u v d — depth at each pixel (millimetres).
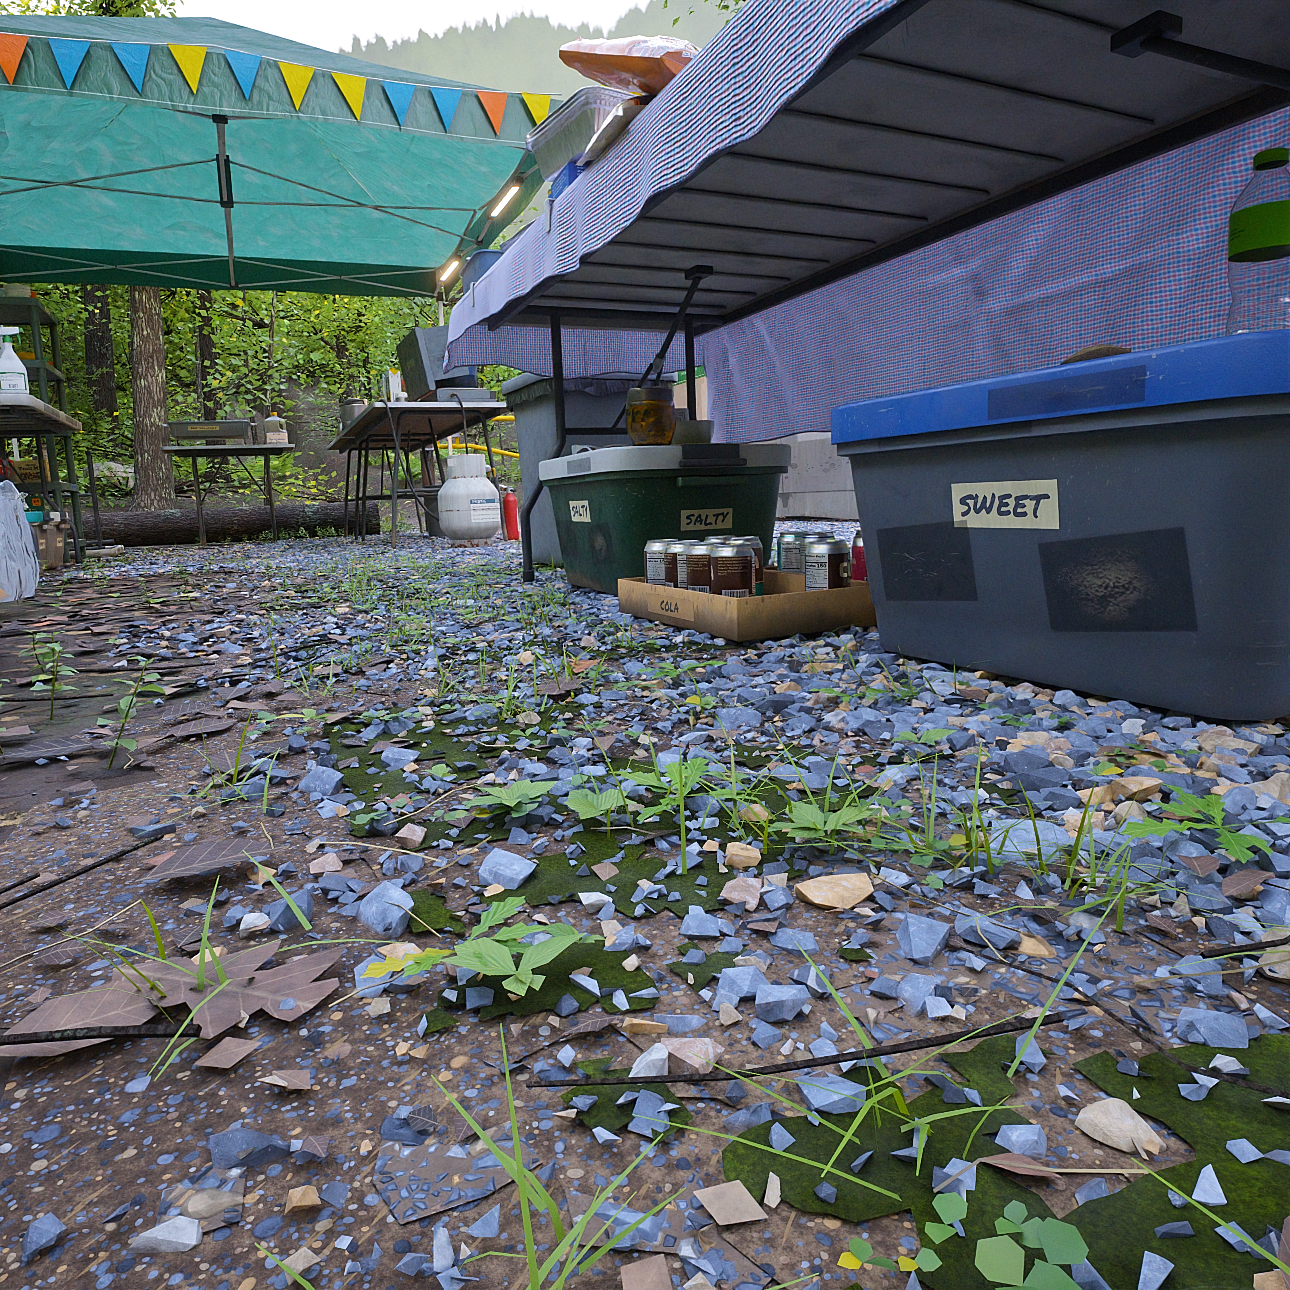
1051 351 1527
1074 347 1477
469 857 505
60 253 5813
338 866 493
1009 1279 207
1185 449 665
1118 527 732
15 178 4450
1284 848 474
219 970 375
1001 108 1189
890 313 1899
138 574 3269
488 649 1238
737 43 957
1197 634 688
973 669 944
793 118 1180
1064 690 814
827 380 2122
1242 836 443
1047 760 614
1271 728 684
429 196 5597
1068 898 419
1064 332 1493
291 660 1211
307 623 1631
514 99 3978
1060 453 768
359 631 1431
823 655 1073
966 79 1093
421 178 5376
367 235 6340
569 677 978
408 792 627
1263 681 673
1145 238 1344
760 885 450
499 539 5136
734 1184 254
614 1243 225
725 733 730
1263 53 1041
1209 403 630
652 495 1686
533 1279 198
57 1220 249
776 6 880
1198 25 974
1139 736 662
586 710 846
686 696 881
